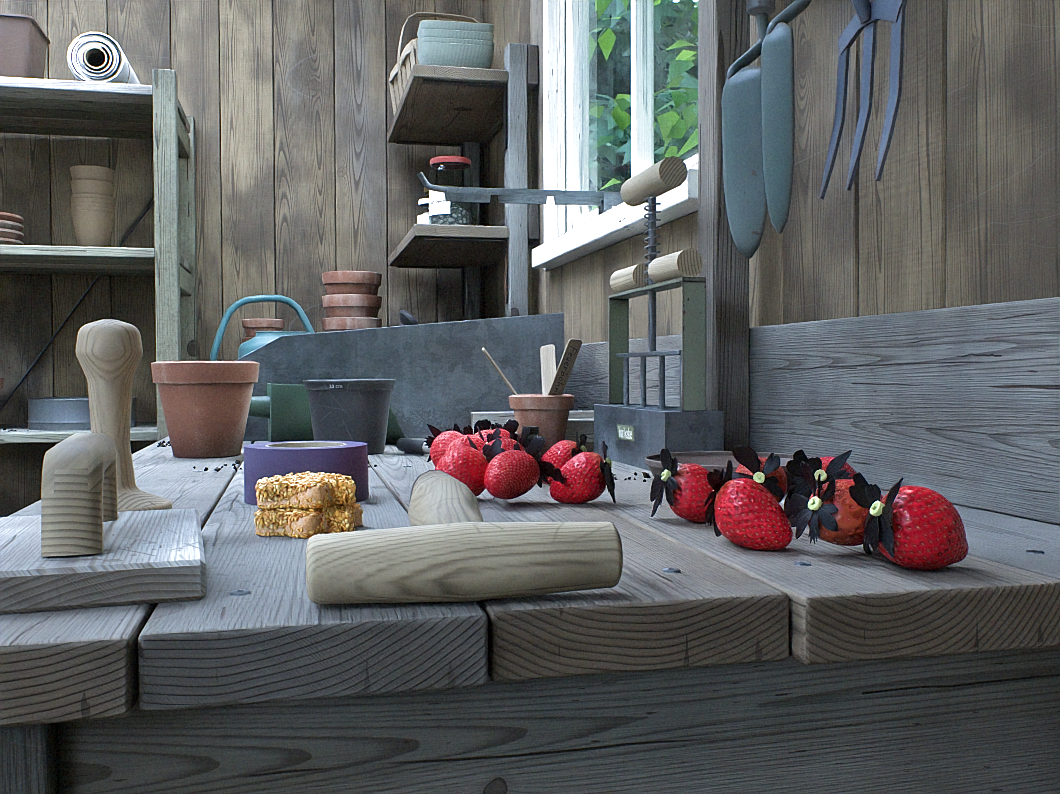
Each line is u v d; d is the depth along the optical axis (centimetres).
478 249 201.7
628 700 42.4
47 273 215.8
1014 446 60.6
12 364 217.9
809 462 59.0
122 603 38.4
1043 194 61.1
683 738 43.0
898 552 43.7
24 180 217.5
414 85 186.4
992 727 46.5
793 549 50.0
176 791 38.4
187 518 50.3
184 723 38.4
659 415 87.0
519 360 138.0
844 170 83.1
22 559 39.4
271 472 66.3
